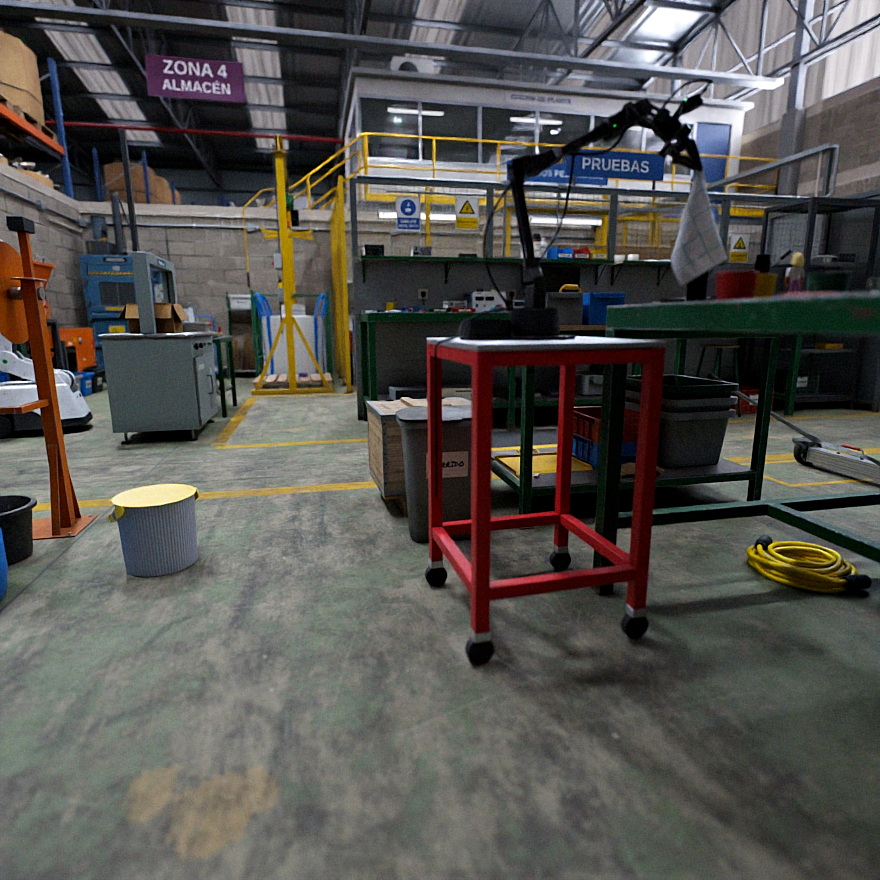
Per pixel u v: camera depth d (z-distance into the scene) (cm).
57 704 127.4
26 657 145.4
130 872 88.5
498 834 94.6
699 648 147.8
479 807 99.9
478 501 131.4
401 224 465.2
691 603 171.2
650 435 139.9
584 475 248.2
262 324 759.0
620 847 92.2
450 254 943.7
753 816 97.8
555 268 483.0
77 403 442.5
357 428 452.4
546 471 253.5
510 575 190.6
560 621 161.4
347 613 166.4
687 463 261.6
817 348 536.9
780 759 110.4
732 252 536.5
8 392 414.5
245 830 95.6
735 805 100.0
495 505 262.7
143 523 186.1
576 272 488.5
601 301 223.2
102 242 786.2
